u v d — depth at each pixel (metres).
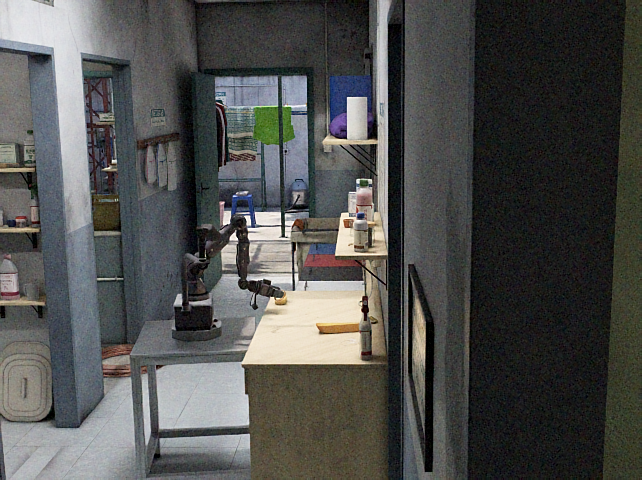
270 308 3.930
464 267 0.827
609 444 0.933
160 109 6.484
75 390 4.500
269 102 13.508
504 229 0.735
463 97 0.825
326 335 3.465
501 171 0.726
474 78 0.715
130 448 4.258
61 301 4.412
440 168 1.063
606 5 0.697
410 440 1.748
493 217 0.734
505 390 0.762
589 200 0.727
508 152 0.723
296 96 13.469
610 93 0.710
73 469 4.024
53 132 4.251
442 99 1.032
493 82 0.713
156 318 6.313
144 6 6.024
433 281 1.176
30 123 4.450
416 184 1.509
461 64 0.839
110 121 6.063
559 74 0.709
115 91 5.652
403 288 1.966
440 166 1.063
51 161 4.279
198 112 7.197
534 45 0.706
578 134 0.717
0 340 4.681
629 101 0.865
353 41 7.903
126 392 5.082
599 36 0.702
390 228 2.890
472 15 0.721
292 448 3.162
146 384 5.220
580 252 0.735
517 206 0.731
